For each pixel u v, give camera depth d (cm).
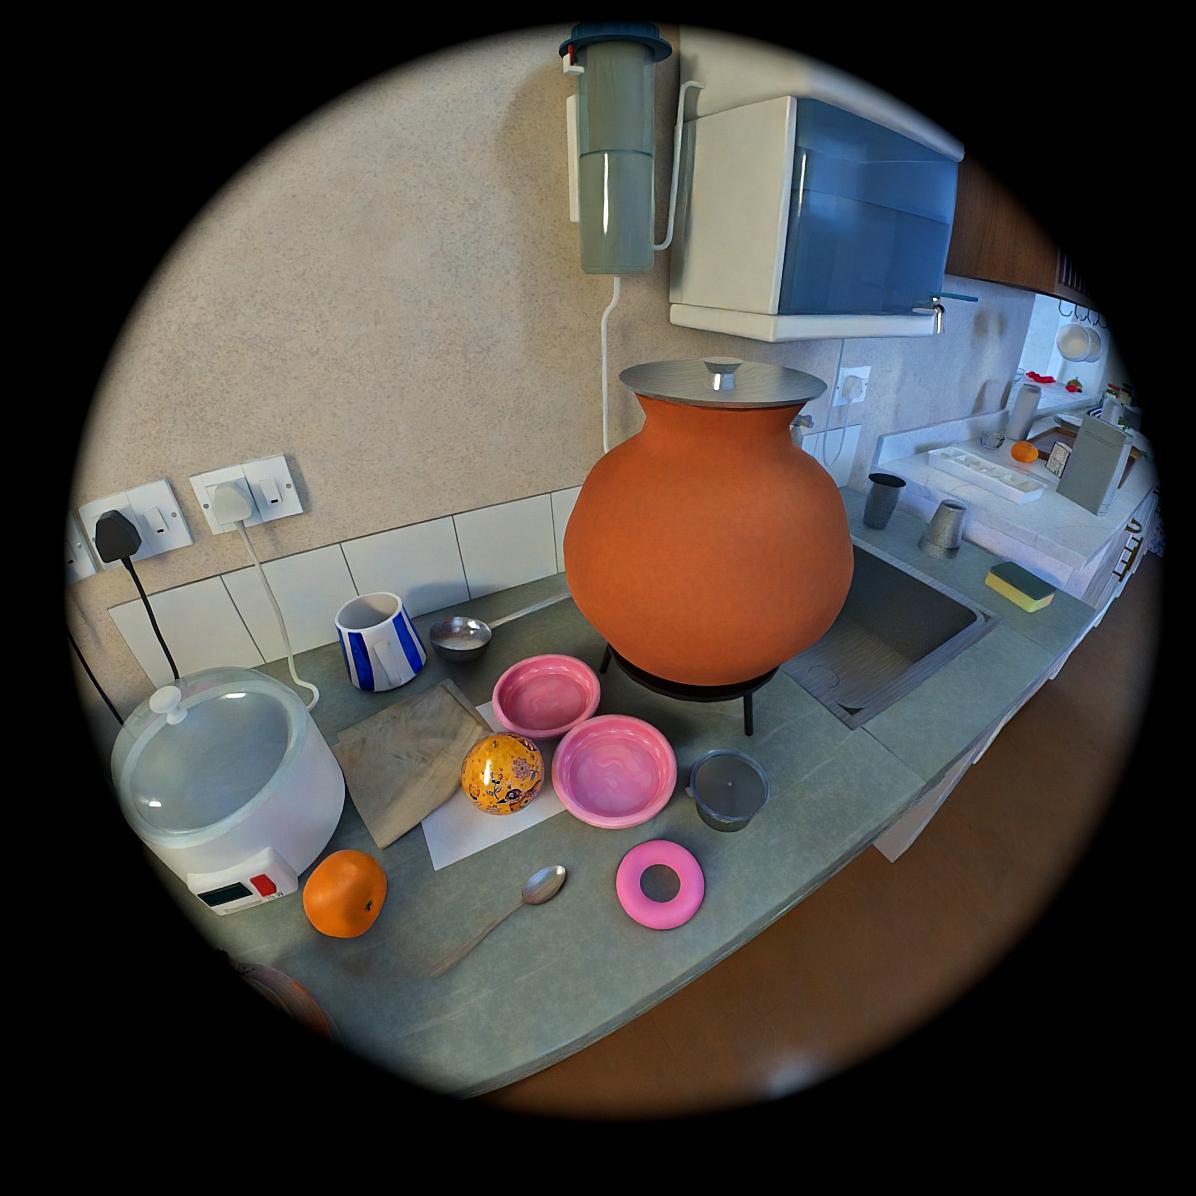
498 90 44.1
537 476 70.4
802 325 54.0
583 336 63.6
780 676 60.5
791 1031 87.2
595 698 53.7
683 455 39.2
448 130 44.3
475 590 73.8
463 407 60.3
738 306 55.7
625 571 39.6
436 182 46.5
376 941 35.2
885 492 87.8
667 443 40.0
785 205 46.2
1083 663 175.2
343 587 63.0
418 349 54.4
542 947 35.6
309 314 47.0
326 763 41.8
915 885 112.0
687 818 45.0
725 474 38.2
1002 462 115.9
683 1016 91.5
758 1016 90.6
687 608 37.8
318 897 32.2
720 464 38.4
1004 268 75.5
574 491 74.1
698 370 46.5
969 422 125.5
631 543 39.1
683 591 37.7
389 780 47.7
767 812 45.3
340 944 34.7
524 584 78.0
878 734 52.5
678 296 64.4
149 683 55.0
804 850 41.9
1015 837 119.1
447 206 48.3
